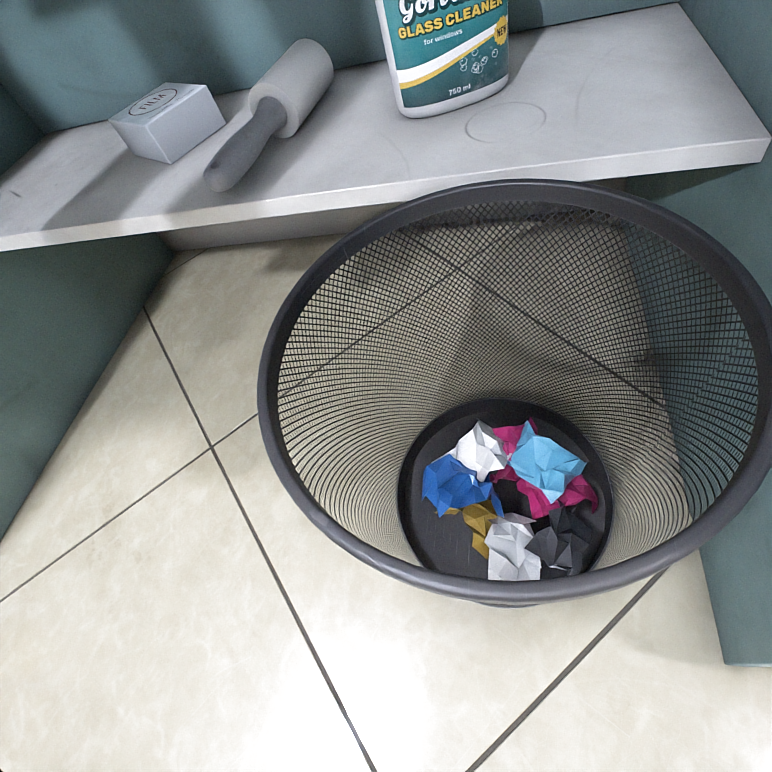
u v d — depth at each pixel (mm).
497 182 285
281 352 255
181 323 741
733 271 204
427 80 355
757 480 151
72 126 606
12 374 581
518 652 372
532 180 278
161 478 564
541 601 147
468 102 374
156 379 675
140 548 512
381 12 326
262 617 437
